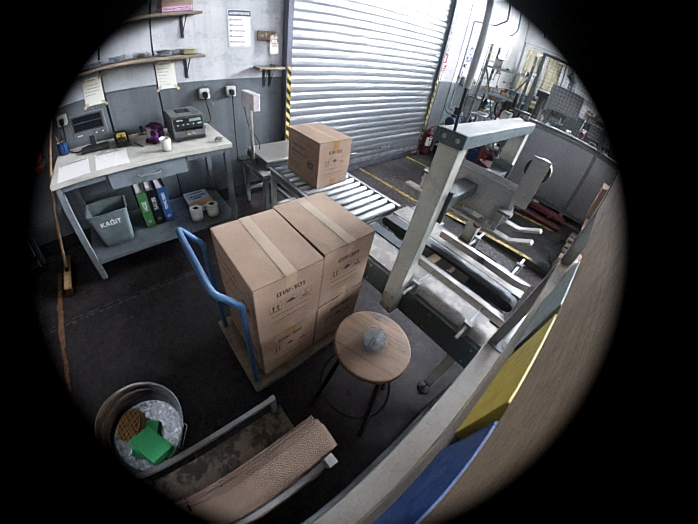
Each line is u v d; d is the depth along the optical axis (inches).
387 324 44.69
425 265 53.83
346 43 102.04
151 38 64.47
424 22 119.44
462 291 48.79
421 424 26.16
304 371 60.94
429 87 150.15
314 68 100.52
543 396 5.73
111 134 72.00
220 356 61.26
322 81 105.71
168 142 65.75
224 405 53.07
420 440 24.92
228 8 71.50
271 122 104.96
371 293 81.21
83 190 74.77
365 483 21.71
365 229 46.33
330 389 58.37
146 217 79.56
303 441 25.60
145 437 42.41
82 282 71.27
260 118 101.03
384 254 58.78
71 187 54.33
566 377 5.27
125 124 73.13
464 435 11.73
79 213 77.39
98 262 68.35
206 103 83.32
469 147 32.30
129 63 58.22
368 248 48.53
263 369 50.77
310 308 46.08
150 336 62.42
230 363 60.30
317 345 58.01
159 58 62.24
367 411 45.24
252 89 92.36
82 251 80.56
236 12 73.53
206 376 57.21
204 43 73.91
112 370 54.34
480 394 13.96
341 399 56.89
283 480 22.82
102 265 77.34
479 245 106.46
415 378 62.03
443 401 28.18
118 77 64.54
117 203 74.49
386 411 55.66
